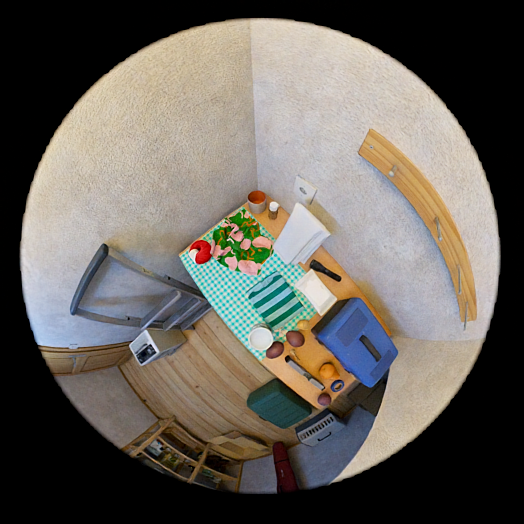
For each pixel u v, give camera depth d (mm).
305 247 477
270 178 580
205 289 567
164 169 321
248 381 1118
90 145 91
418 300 272
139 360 726
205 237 637
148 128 187
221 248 580
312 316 531
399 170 159
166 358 1166
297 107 232
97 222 242
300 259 536
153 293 747
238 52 95
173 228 535
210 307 1108
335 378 412
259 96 261
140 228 403
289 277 579
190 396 1023
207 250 566
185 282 968
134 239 410
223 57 101
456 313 114
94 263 267
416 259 238
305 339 505
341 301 499
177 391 1032
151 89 98
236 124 345
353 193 317
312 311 537
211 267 595
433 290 204
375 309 522
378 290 449
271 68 148
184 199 470
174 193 417
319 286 547
